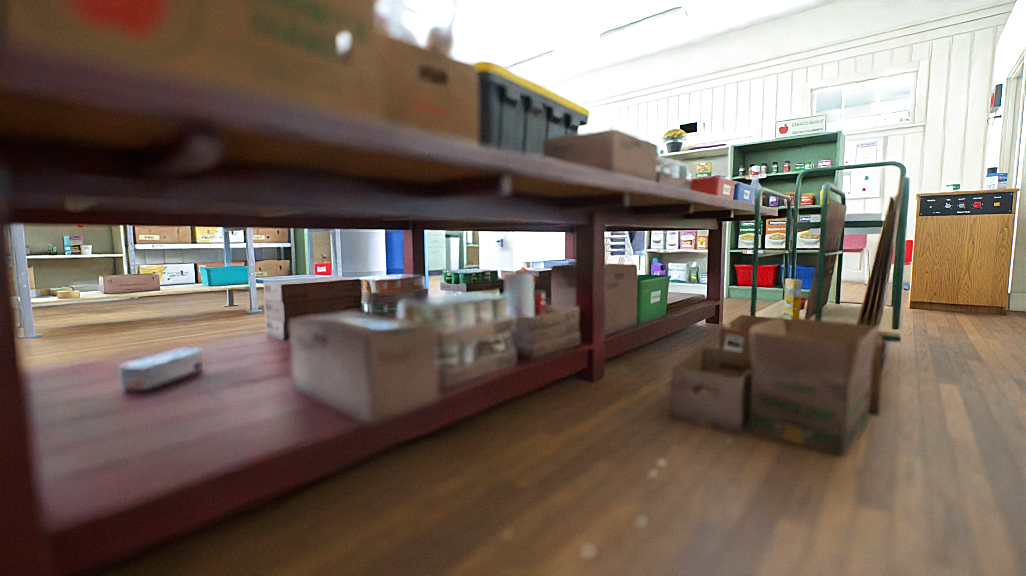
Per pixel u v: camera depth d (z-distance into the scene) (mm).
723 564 804
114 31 568
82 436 984
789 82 6332
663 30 6682
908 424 1399
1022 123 3543
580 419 1460
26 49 439
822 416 1220
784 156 4314
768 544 856
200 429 1016
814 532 890
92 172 698
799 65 6227
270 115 609
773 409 1308
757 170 2935
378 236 4659
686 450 1239
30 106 500
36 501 654
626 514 953
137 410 1135
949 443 1268
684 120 7306
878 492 1027
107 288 3234
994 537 870
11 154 634
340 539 881
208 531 908
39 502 657
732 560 814
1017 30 3982
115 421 1066
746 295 4299
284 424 1040
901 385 1768
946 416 1459
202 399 1211
